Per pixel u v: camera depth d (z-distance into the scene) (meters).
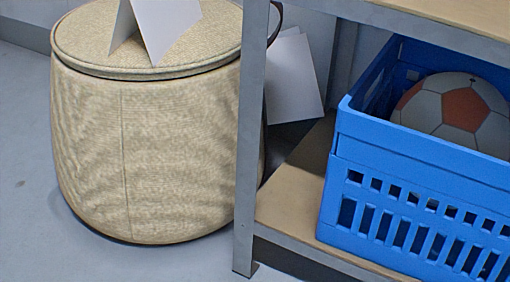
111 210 0.814
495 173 0.546
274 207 0.796
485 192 0.567
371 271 0.704
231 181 0.853
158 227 0.830
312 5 0.542
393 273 0.696
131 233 0.841
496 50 0.463
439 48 0.846
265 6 0.568
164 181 0.783
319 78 1.051
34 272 0.817
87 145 0.766
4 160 1.061
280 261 0.887
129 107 0.721
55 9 1.359
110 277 0.828
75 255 0.860
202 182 0.811
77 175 0.809
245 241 0.801
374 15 0.512
